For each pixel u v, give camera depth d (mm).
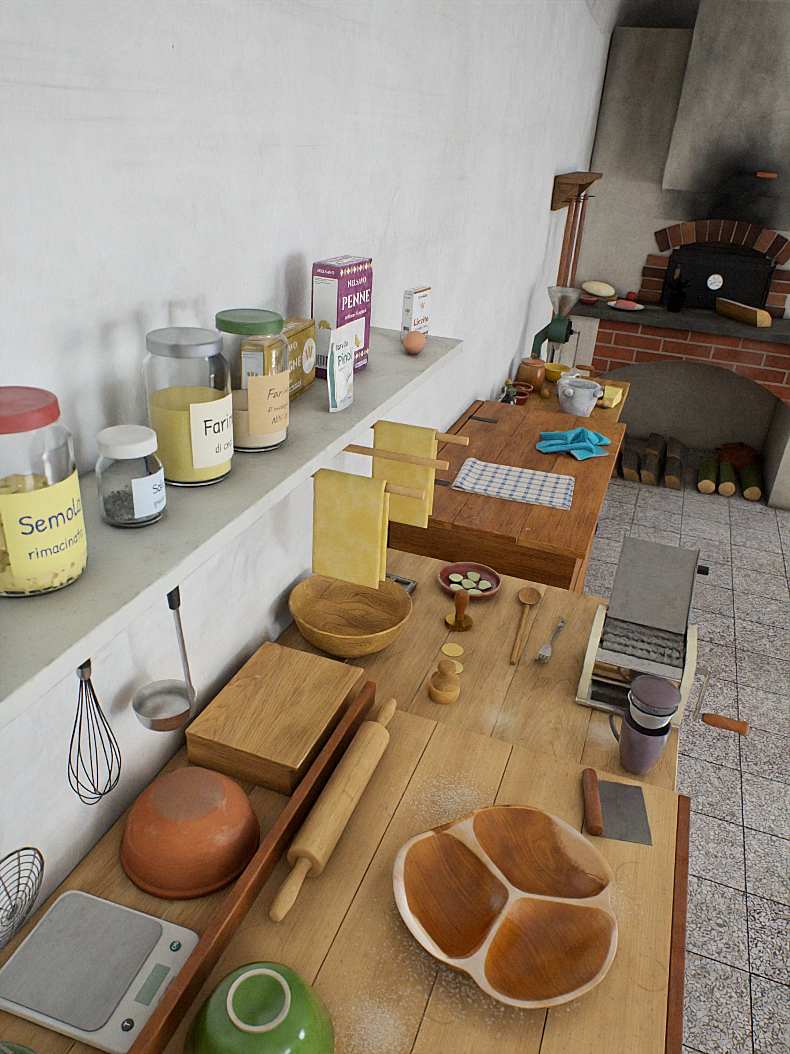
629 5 4156
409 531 2082
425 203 1912
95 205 868
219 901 1072
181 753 1313
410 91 1661
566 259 3845
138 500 812
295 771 1237
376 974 972
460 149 2085
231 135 1084
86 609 693
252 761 1239
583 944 985
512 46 2353
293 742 1254
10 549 671
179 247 1026
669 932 1049
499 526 2005
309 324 1238
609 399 3331
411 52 1619
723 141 3918
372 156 1547
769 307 4392
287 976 885
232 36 1038
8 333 793
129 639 1117
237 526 872
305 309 1416
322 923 1029
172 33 926
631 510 4338
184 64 959
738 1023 1838
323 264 1258
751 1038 1809
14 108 742
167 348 853
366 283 1340
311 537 1681
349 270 1275
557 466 2392
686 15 4694
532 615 1756
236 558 1372
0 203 750
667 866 1144
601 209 4492
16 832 973
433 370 1485
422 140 1796
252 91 1110
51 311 841
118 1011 917
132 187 918
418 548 2097
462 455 2422
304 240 1355
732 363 4241
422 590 1820
